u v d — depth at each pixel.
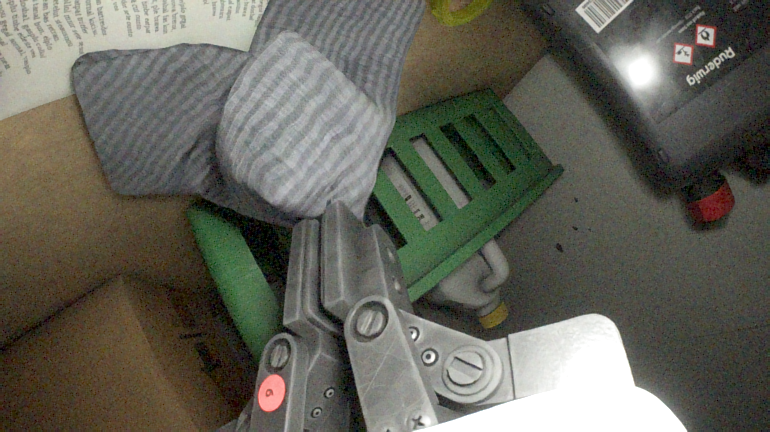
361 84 0.131
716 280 0.267
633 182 0.343
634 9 0.121
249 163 0.079
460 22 0.182
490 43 0.256
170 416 0.171
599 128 0.356
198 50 0.084
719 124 0.109
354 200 0.098
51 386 0.135
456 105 0.334
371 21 0.123
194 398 0.204
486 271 0.410
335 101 0.085
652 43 0.123
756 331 0.216
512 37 0.267
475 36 0.229
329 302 0.062
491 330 0.808
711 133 0.114
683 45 0.109
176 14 0.078
